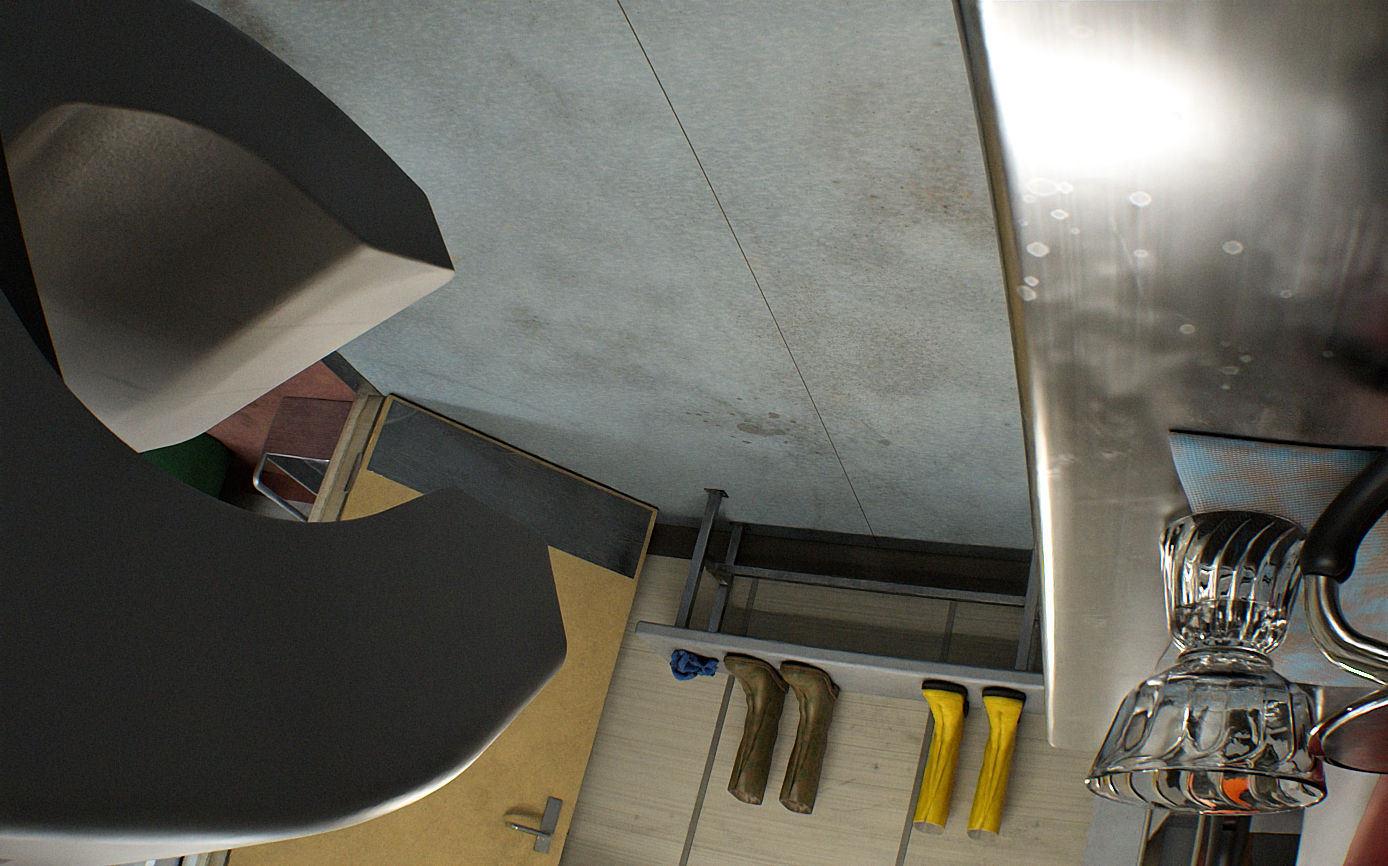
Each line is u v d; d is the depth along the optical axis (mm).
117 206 93
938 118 1507
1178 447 337
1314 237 230
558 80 1649
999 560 2974
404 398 3021
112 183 89
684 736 3047
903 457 2544
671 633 2847
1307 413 298
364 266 117
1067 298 286
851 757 2852
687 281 2095
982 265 1795
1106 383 318
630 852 2920
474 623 103
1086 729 733
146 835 57
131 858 70
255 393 151
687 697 3105
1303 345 269
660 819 2943
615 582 3140
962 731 2687
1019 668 2494
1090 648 557
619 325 2323
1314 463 320
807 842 2771
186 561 69
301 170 102
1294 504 350
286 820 68
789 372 2317
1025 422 362
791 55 1474
